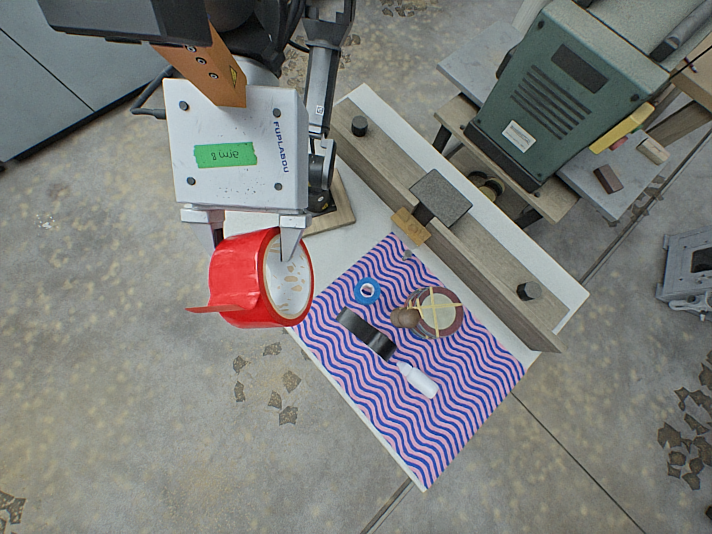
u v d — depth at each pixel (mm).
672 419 1418
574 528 1269
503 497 1281
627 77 506
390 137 694
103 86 1491
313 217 612
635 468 1349
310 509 1221
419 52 1928
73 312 1361
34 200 1489
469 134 856
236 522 1192
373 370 551
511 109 705
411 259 615
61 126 1494
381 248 617
